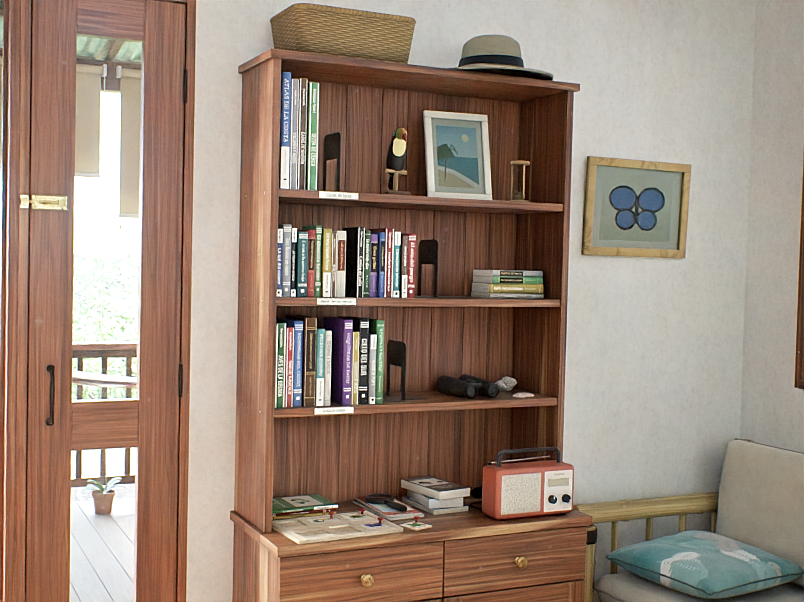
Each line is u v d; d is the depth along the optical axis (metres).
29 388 2.715
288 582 2.612
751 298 3.718
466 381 3.082
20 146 2.675
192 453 2.908
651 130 3.536
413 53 3.143
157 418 2.861
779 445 3.596
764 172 3.666
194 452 2.910
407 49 2.853
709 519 3.722
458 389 3.031
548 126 3.145
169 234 2.853
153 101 2.818
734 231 3.712
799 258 3.511
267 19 2.944
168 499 2.884
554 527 2.934
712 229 3.669
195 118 2.869
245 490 2.860
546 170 3.153
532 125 3.224
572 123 3.066
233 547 2.959
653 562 3.139
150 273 2.836
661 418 3.609
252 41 2.928
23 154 2.679
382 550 2.719
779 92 3.605
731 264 3.713
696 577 2.994
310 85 2.732
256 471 2.774
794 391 3.538
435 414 3.212
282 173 2.709
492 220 3.268
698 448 3.686
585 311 3.453
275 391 2.739
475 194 3.064
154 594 2.880
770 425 3.634
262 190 2.742
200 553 2.930
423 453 3.200
